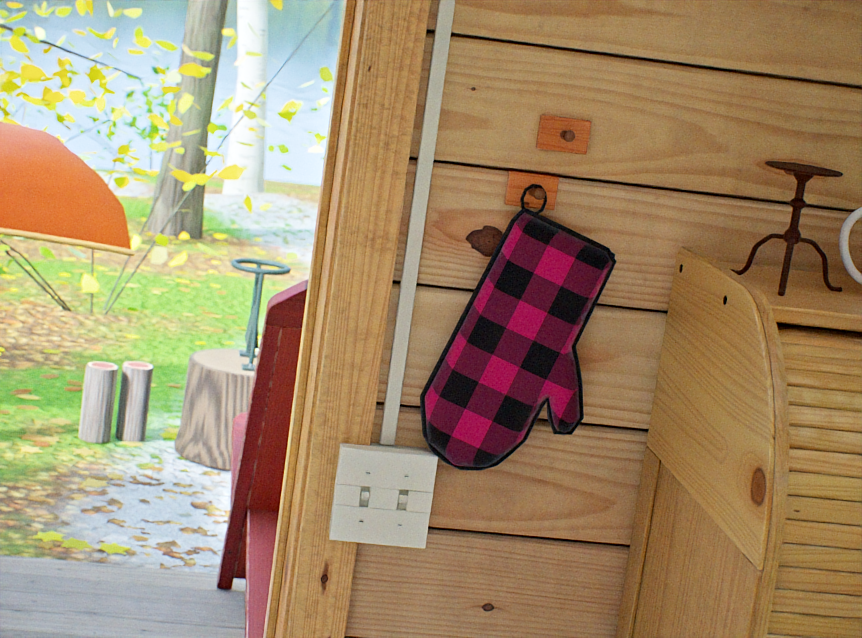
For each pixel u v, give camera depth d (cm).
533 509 250.4
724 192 245.2
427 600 251.0
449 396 241.7
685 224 245.4
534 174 240.7
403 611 250.9
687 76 241.7
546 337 241.7
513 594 252.3
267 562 531.2
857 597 207.9
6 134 663.3
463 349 240.8
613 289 245.9
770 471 202.7
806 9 241.9
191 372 694.0
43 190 665.7
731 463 214.7
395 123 236.7
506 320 240.6
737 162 244.7
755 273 238.6
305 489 245.1
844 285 238.8
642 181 243.6
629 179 243.4
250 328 694.6
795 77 243.6
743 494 209.7
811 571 206.6
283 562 256.2
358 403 243.1
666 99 242.0
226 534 552.6
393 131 236.9
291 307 495.4
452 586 251.1
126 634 524.0
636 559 247.1
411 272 241.0
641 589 245.7
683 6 239.9
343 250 239.0
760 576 203.1
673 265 246.3
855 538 206.5
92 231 676.7
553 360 242.4
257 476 536.8
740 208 245.9
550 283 240.4
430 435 243.0
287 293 494.3
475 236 242.4
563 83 240.0
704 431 225.3
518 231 238.9
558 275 240.3
